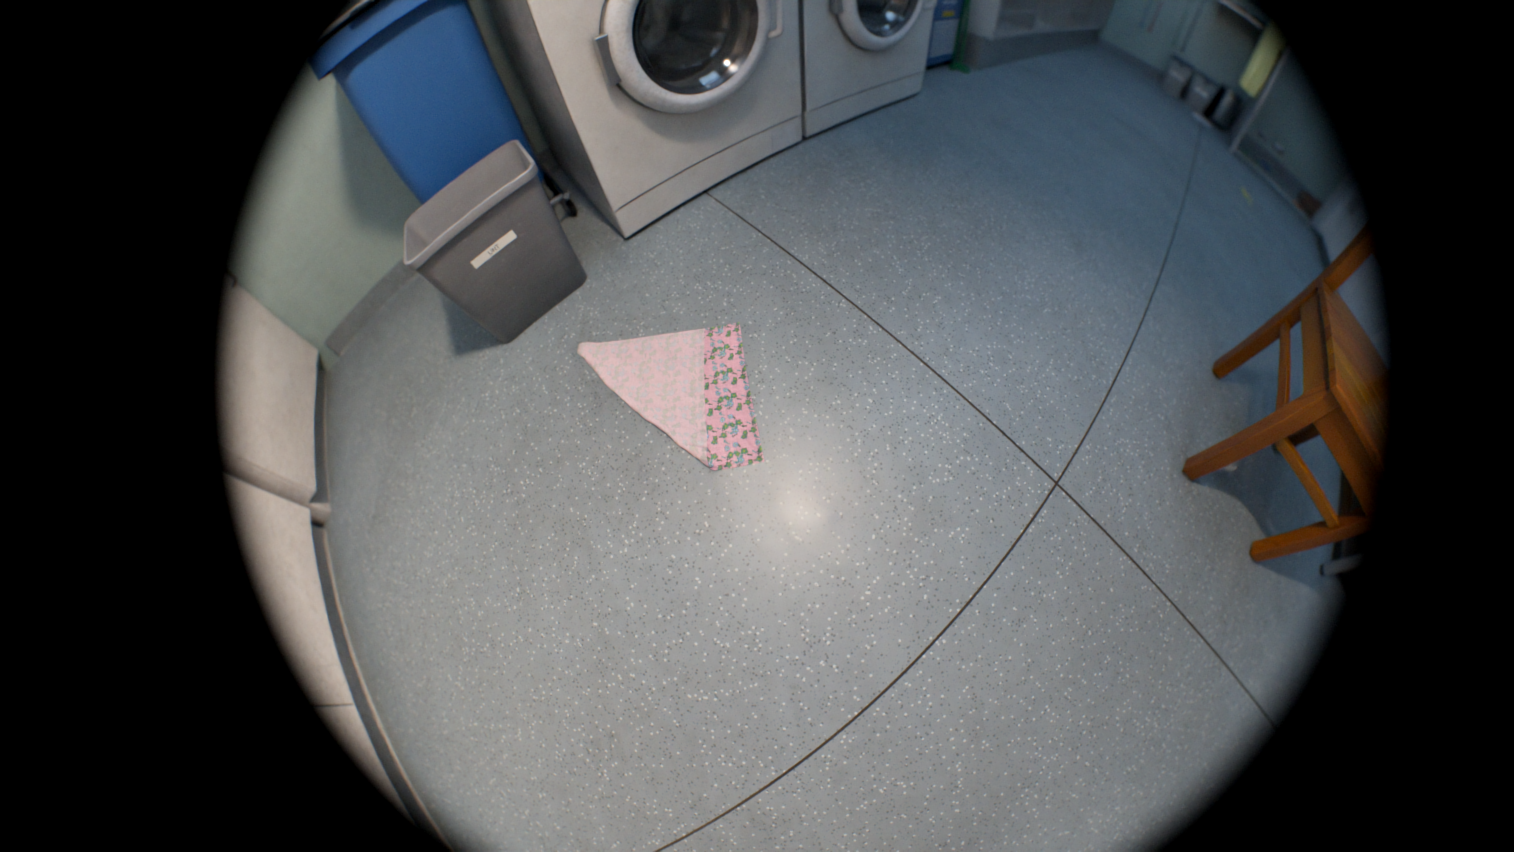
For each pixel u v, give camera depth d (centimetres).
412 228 65.1
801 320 90.6
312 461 62.0
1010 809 41.4
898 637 60.2
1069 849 33.3
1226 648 47.8
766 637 60.9
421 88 51.3
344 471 72.3
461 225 60.2
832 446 76.9
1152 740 42.3
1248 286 98.7
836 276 96.4
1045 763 45.3
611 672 56.9
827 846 40.9
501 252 72.6
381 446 76.7
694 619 62.3
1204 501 65.5
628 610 62.6
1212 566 58.0
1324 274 39.6
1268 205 134.9
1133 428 75.6
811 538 69.0
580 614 61.7
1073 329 88.5
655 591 64.5
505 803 39.1
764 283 95.9
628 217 99.5
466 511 69.9
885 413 79.8
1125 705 47.9
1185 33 167.4
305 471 57.4
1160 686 48.1
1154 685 48.5
